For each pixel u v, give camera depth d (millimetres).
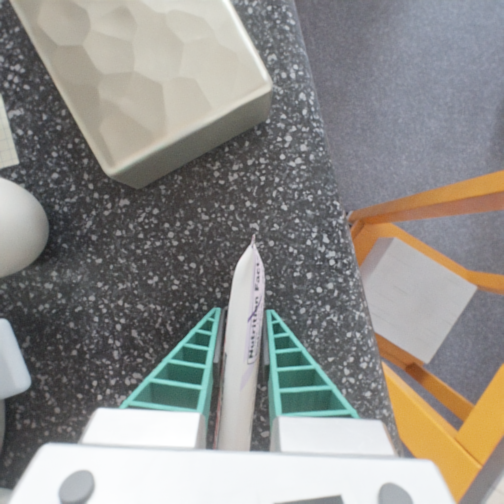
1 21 157
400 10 1077
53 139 158
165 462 64
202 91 121
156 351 160
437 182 1089
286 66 155
